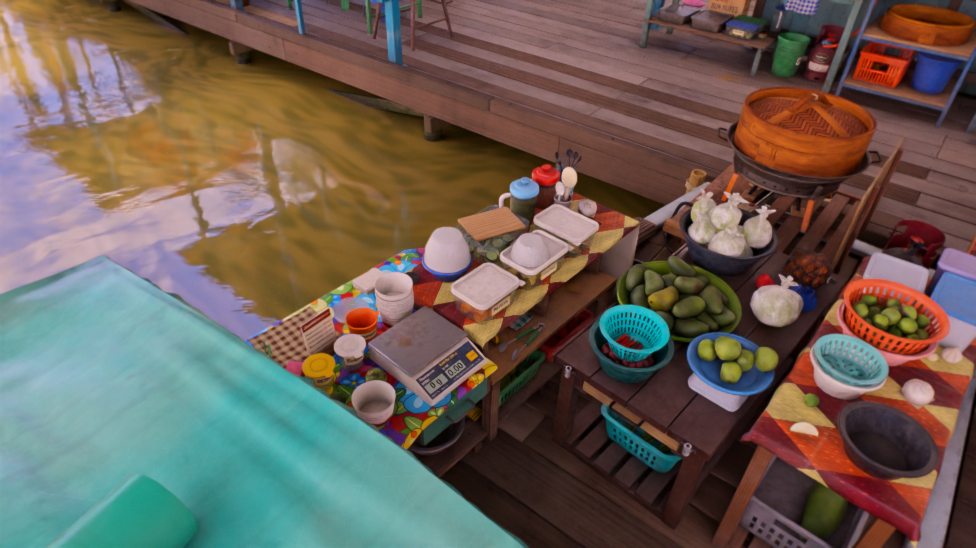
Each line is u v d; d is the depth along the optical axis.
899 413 1.509
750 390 1.695
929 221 3.367
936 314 1.713
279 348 1.926
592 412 2.216
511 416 2.248
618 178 3.992
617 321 1.921
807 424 1.540
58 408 0.928
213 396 0.910
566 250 2.138
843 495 1.447
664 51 5.404
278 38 5.523
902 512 1.382
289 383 0.926
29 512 0.753
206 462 0.817
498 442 2.158
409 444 1.698
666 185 3.799
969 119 4.447
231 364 0.964
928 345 1.700
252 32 5.725
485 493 2.002
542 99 4.507
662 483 1.998
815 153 2.590
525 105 4.412
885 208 3.460
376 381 1.740
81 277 1.221
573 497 2.000
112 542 0.616
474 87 4.643
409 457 0.815
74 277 1.224
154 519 0.646
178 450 0.833
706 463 2.063
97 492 0.792
